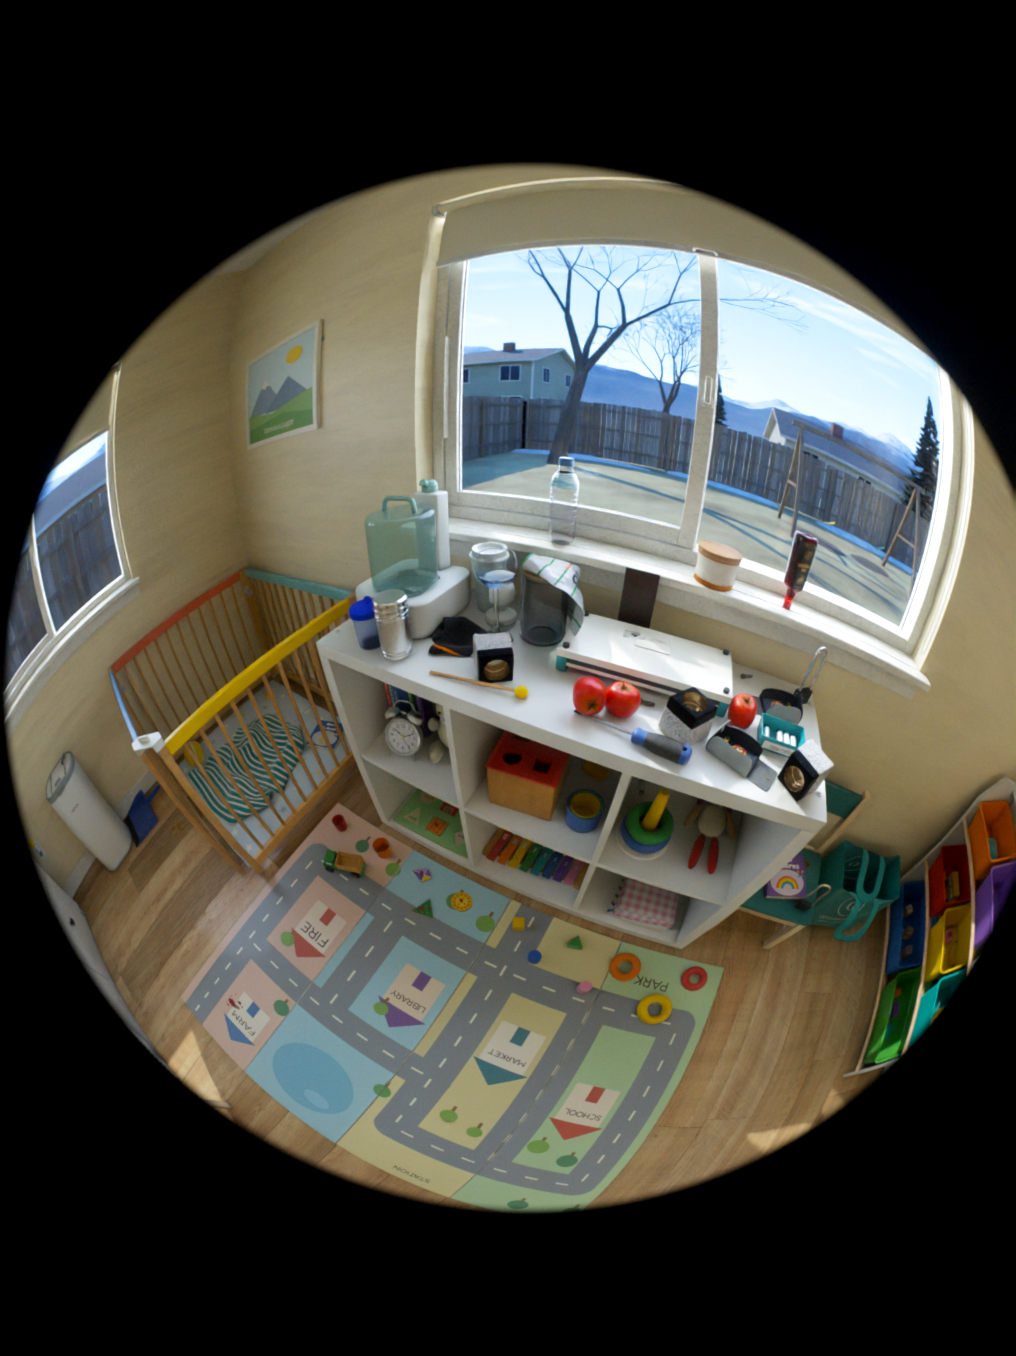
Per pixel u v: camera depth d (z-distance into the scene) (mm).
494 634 756
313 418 923
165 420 745
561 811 970
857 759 811
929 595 540
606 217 312
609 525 900
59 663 610
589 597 954
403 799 1366
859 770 822
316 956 887
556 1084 638
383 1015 778
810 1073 452
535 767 1067
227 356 826
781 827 634
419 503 842
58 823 555
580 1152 413
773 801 547
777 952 908
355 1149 320
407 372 756
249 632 1734
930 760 661
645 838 824
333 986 819
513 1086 632
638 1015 800
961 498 332
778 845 612
